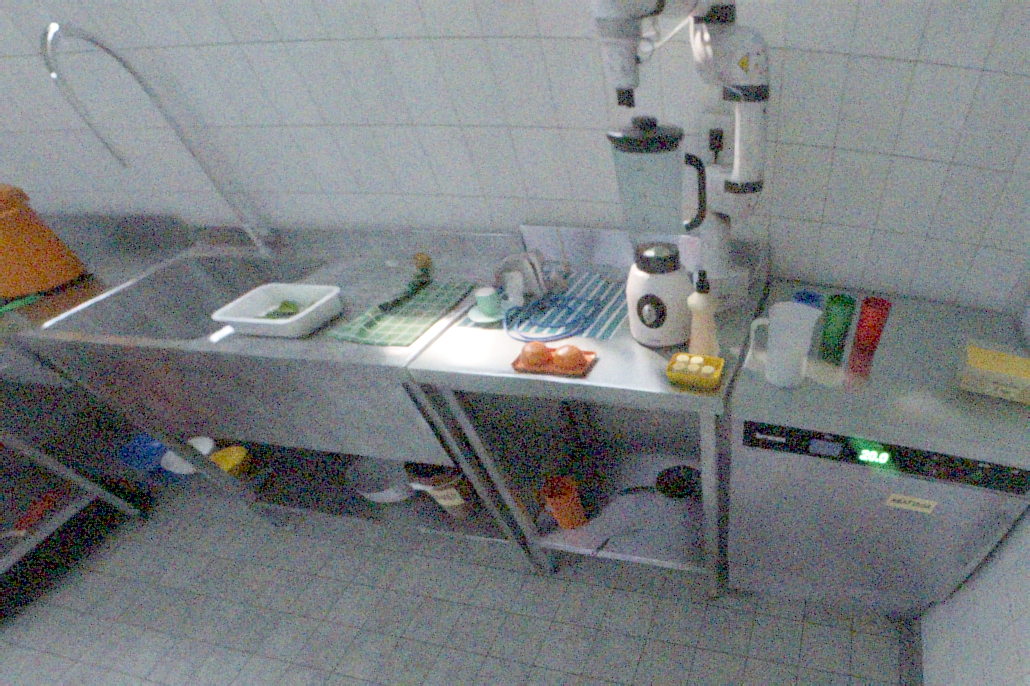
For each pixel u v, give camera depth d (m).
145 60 0.910
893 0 0.713
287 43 0.866
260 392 1.035
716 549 1.375
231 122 1.008
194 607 1.558
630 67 0.615
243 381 1.008
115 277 1.166
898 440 0.855
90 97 0.983
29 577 1.600
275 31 0.850
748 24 0.770
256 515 1.816
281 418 1.112
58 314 1.031
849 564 1.256
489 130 0.975
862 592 1.458
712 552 1.379
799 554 1.260
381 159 1.052
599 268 1.187
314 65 0.896
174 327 1.261
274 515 1.693
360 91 0.931
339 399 1.017
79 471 1.646
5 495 1.557
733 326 1.018
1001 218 0.966
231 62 0.902
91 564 1.646
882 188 0.964
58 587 1.580
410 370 0.902
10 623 1.484
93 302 1.079
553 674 1.485
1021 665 0.902
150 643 1.470
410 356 0.913
